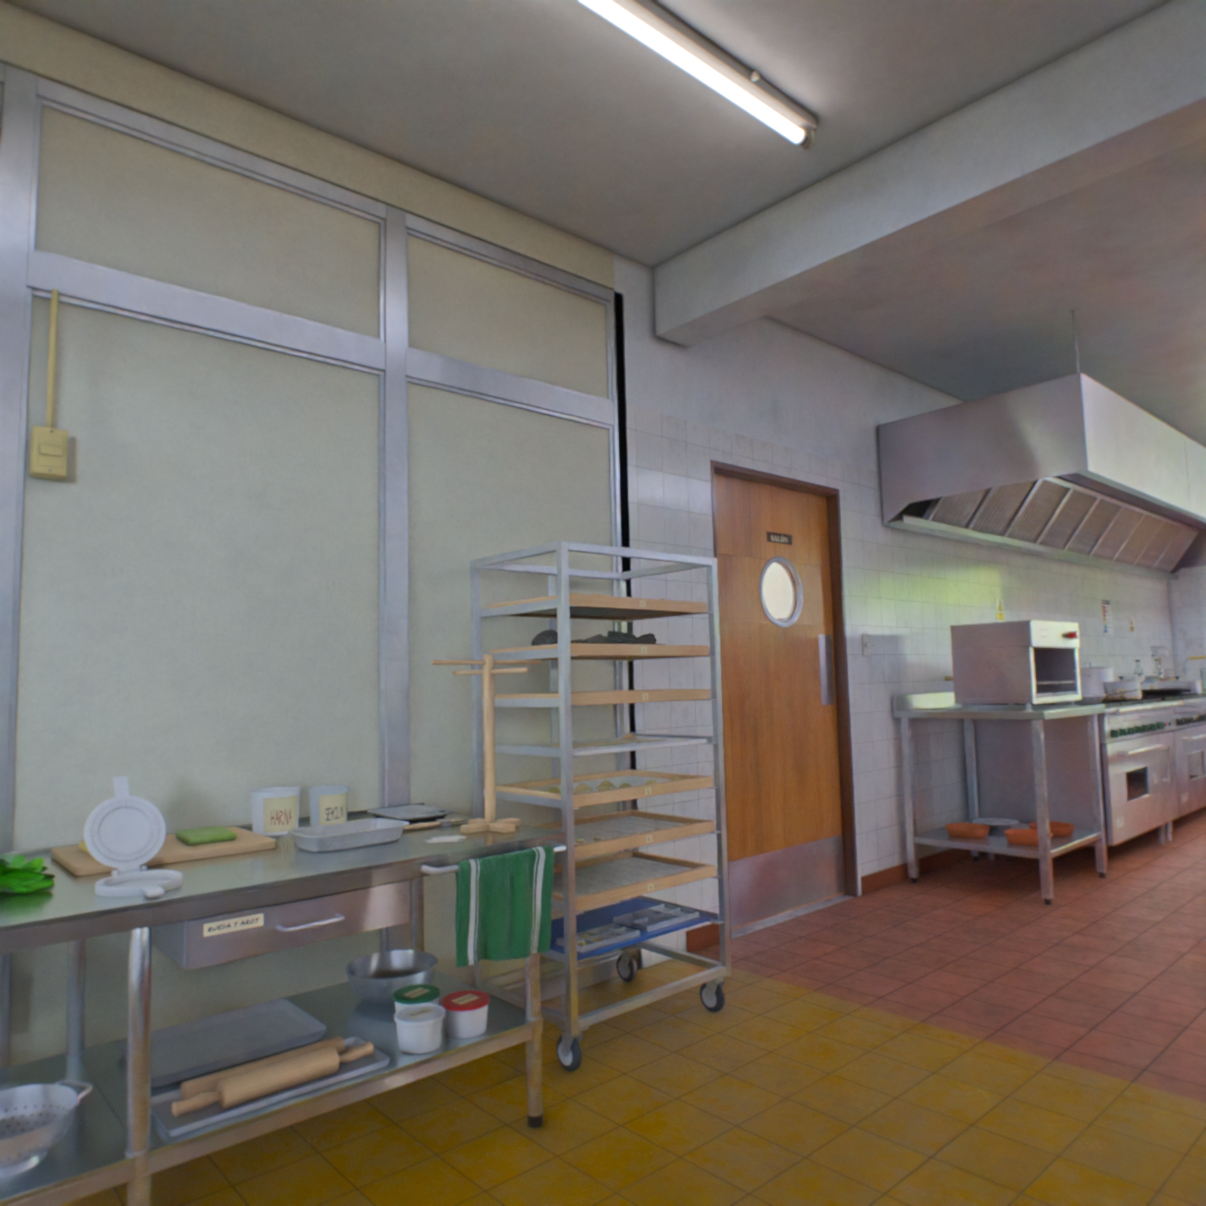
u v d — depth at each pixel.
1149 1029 2.559
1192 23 2.148
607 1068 2.419
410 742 2.717
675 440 3.627
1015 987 2.948
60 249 2.169
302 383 2.574
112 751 2.159
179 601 2.295
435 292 2.915
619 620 3.164
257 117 2.512
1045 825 3.998
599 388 3.388
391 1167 1.935
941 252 3.524
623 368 3.456
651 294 3.603
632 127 2.680
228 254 2.456
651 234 3.336
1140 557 7.077
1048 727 4.742
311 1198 1.819
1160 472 4.654
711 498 3.752
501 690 2.963
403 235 2.825
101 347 2.216
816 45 2.341
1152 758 5.000
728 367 3.906
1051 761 4.723
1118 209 3.208
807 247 3.022
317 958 2.462
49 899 1.543
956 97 2.564
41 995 2.014
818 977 3.112
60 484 2.130
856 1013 2.766
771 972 3.181
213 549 2.365
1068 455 3.967
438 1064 1.931
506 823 2.189
